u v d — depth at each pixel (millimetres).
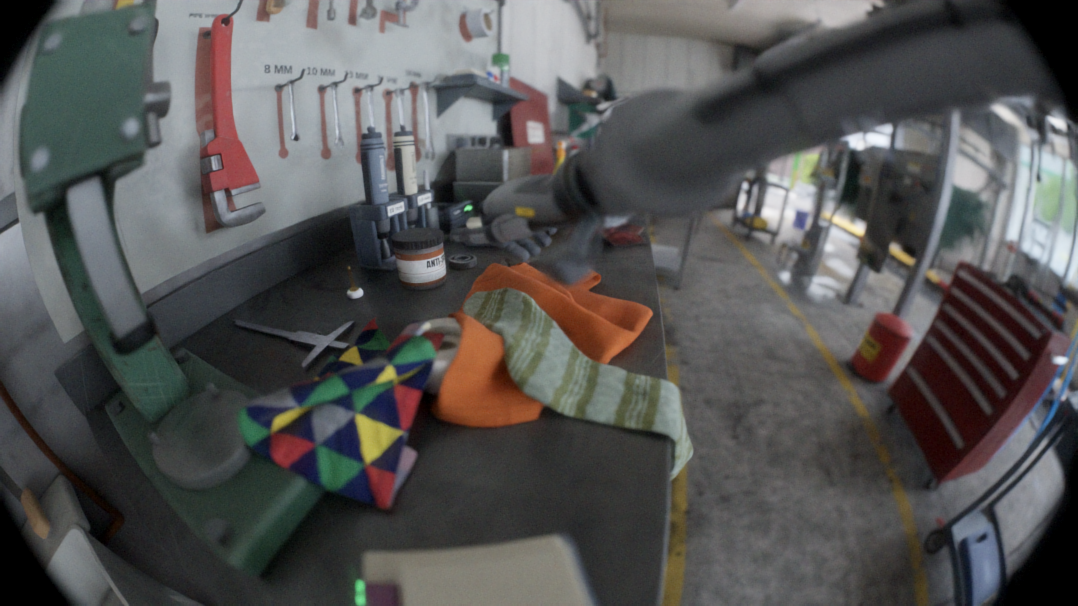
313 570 129
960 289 719
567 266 175
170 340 308
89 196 72
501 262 597
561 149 1078
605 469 225
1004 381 380
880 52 52
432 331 321
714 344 1814
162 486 119
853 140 4407
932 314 2087
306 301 450
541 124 1763
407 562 121
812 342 1791
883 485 765
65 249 85
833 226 5544
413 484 207
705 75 4857
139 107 74
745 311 2176
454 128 973
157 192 254
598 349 342
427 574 111
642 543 166
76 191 63
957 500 470
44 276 107
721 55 4545
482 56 1009
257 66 326
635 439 251
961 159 2699
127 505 179
